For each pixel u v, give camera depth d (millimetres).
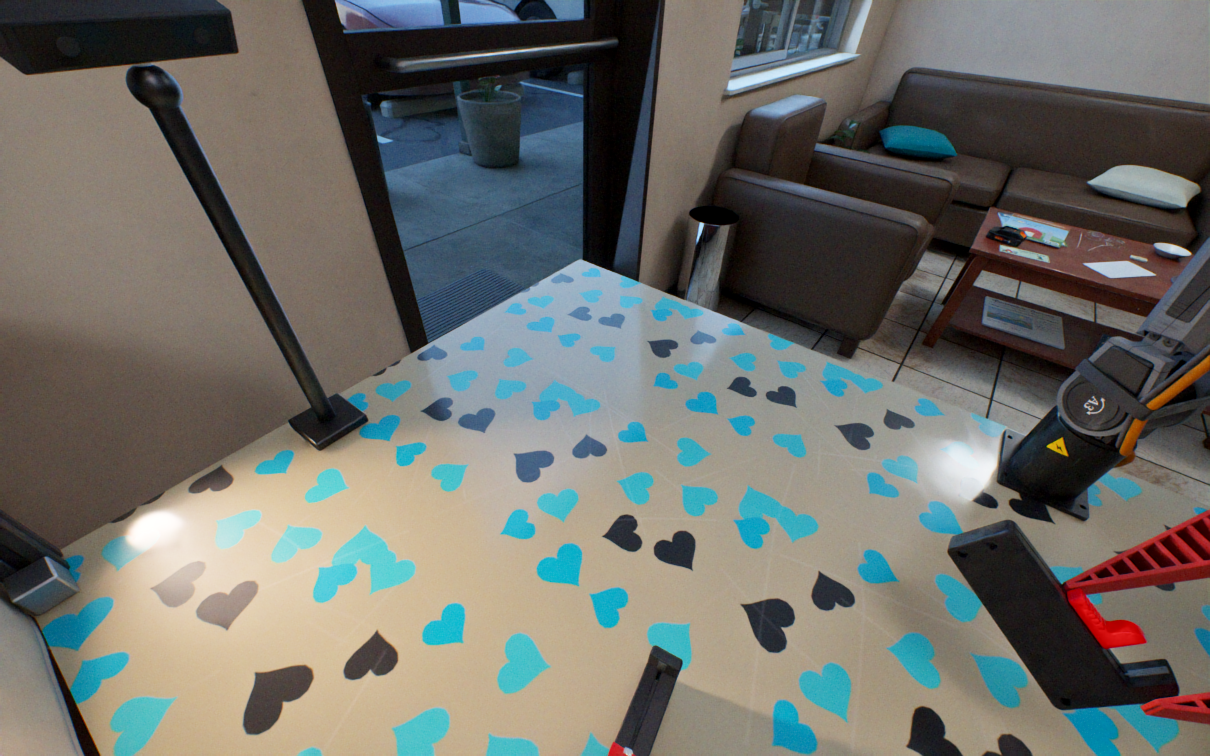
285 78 725
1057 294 2483
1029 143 2698
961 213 2587
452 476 491
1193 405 399
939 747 334
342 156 836
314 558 419
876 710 350
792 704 350
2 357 621
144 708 333
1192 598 425
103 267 659
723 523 463
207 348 803
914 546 452
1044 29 2600
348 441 521
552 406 575
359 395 575
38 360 649
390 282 1017
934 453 543
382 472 492
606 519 461
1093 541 465
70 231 619
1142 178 2272
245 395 887
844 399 606
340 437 521
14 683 304
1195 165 2378
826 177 2230
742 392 608
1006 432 565
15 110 544
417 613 388
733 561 433
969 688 363
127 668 350
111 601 385
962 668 374
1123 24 2430
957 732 342
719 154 1958
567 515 462
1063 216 2325
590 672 361
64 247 621
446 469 498
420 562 421
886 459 533
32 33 255
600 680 357
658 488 491
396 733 328
